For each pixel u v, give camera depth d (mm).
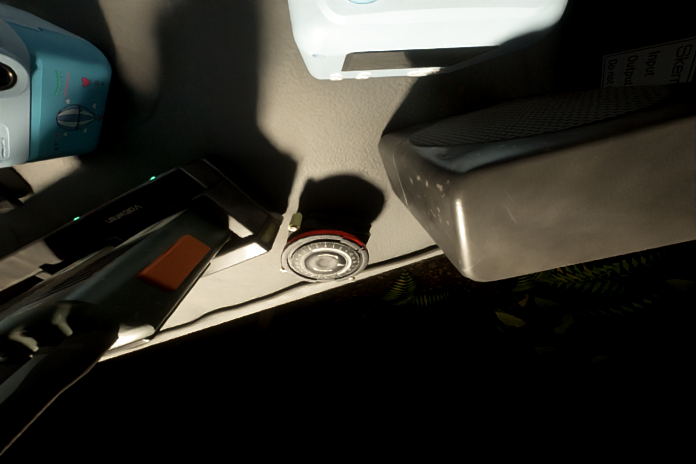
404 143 118
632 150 61
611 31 119
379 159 177
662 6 99
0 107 94
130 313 79
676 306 1746
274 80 141
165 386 2224
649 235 82
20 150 111
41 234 201
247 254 151
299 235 170
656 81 114
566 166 62
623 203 72
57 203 184
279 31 127
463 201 68
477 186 65
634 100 73
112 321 76
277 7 121
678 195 71
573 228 77
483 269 88
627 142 59
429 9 64
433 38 73
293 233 173
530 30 73
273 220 182
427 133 118
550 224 76
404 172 113
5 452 2598
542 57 143
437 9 65
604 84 135
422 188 93
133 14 120
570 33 139
